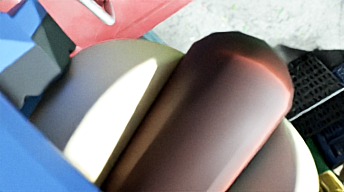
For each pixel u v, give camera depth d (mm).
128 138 91
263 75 79
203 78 80
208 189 84
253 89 78
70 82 84
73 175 51
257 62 79
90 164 85
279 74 81
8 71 82
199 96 81
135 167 86
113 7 393
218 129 80
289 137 89
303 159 86
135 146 88
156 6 407
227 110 80
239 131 81
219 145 81
